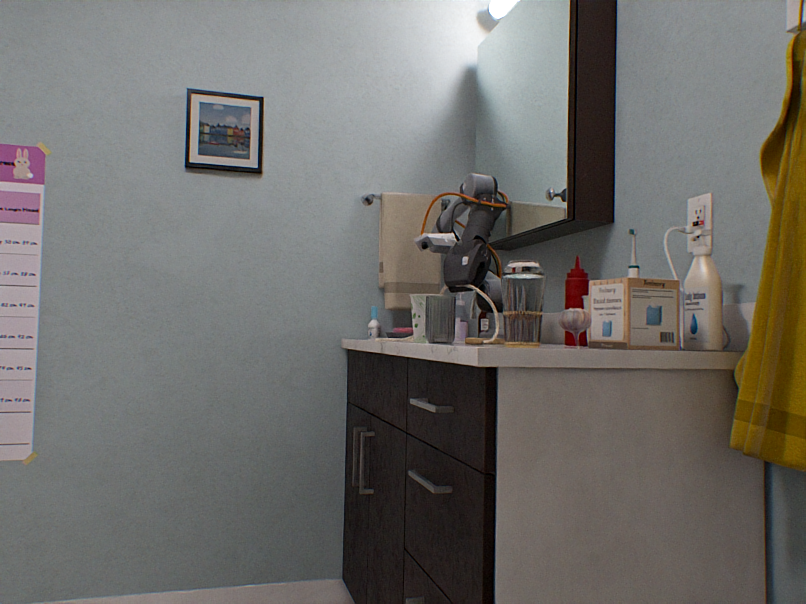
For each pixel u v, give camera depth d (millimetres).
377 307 2168
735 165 1319
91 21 2035
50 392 1968
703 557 1168
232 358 2104
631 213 1640
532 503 1089
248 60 2151
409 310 2190
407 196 2191
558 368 1110
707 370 1185
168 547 2036
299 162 2182
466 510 1139
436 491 1198
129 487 2013
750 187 1280
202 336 2083
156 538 2028
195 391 2072
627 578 1129
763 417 1074
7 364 1940
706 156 1397
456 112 2331
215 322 2095
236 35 2145
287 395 2144
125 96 2051
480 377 1098
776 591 1196
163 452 2041
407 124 2282
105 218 2023
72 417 1980
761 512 1203
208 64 2119
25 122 1977
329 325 2187
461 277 1518
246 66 2149
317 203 2192
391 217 2170
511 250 2295
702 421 1179
